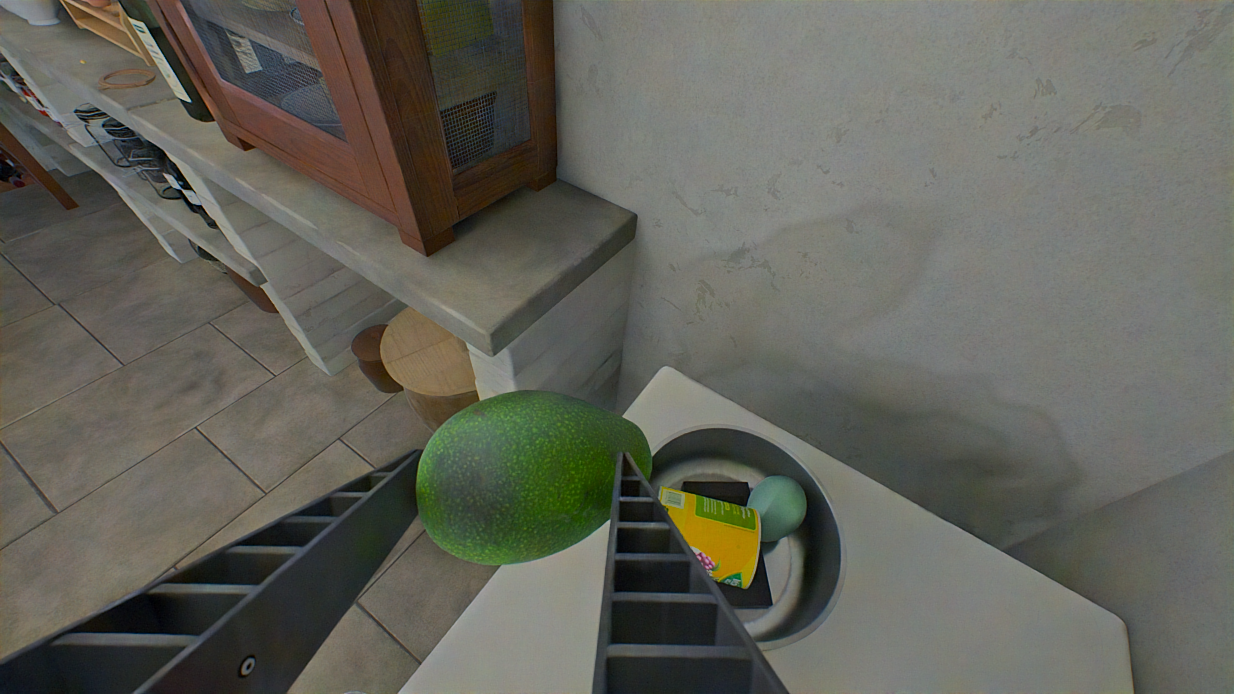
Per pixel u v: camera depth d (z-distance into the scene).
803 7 0.545
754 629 0.450
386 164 0.623
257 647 0.094
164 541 1.222
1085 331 0.590
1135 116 0.453
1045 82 0.473
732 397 1.060
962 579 0.514
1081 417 0.658
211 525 1.260
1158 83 0.432
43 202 2.058
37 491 1.274
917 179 0.589
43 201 2.062
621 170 0.838
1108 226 0.515
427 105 0.601
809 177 0.662
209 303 1.773
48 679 0.083
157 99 0.969
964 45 0.489
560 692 0.411
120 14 0.997
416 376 1.100
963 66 0.500
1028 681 0.455
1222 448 0.585
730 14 0.591
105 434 1.396
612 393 1.285
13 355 1.540
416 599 1.194
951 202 0.584
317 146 0.699
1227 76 0.409
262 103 0.720
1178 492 0.619
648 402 0.629
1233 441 0.574
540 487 0.145
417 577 1.228
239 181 0.813
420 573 1.235
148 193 1.389
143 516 1.257
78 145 1.516
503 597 0.456
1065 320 0.594
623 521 0.134
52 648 0.082
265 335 1.700
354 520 0.126
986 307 0.638
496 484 0.141
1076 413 0.658
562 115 0.835
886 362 0.779
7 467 1.305
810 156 0.643
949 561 0.526
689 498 0.452
